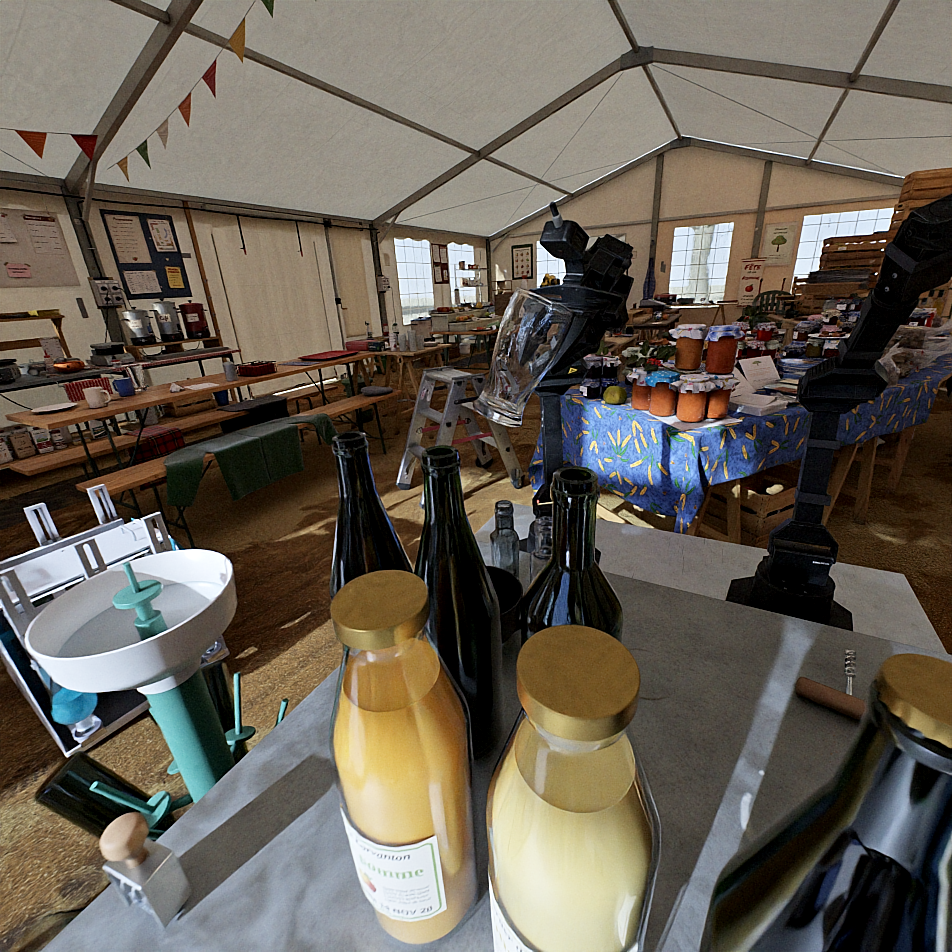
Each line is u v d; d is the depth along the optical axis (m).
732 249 8.289
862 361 0.648
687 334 1.578
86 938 0.318
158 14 2.707
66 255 4.002
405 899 0.276
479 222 9.050
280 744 0.454
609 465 1.881
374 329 7.572
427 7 3.400
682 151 8.136
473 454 3.608
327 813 0.391
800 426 1.686
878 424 1.920
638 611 0.611
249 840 0.373
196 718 0.648
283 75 3.614
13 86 2.907
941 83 3.945
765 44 4.096
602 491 2.860
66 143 3.538
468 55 4.090
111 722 1.414
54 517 2.892
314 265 6.346
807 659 0.520
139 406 2.310
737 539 1.895
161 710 0.620
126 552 1.524
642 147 7.972
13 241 3.683
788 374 2.018
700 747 0.429
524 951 0.217
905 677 0.135
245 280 5.502
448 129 5.266
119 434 3.908
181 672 0.613
